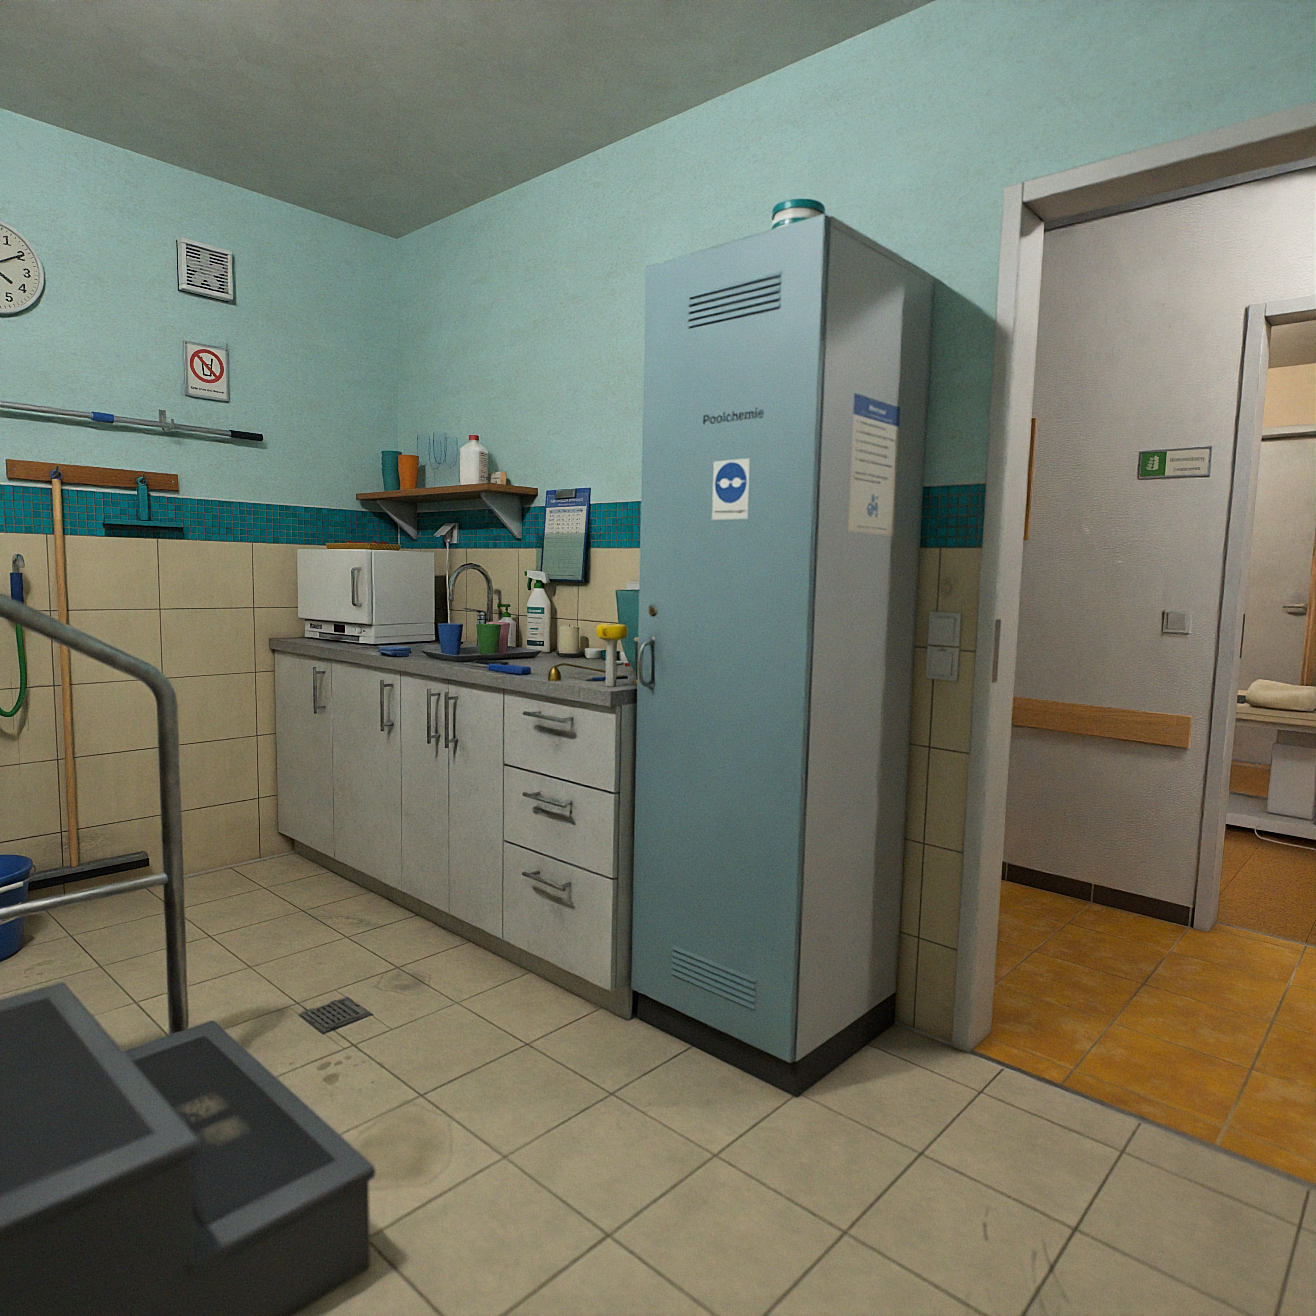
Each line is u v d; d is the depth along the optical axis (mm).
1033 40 1942
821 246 1767
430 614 3400
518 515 3222
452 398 3484
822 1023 2033
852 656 1987
